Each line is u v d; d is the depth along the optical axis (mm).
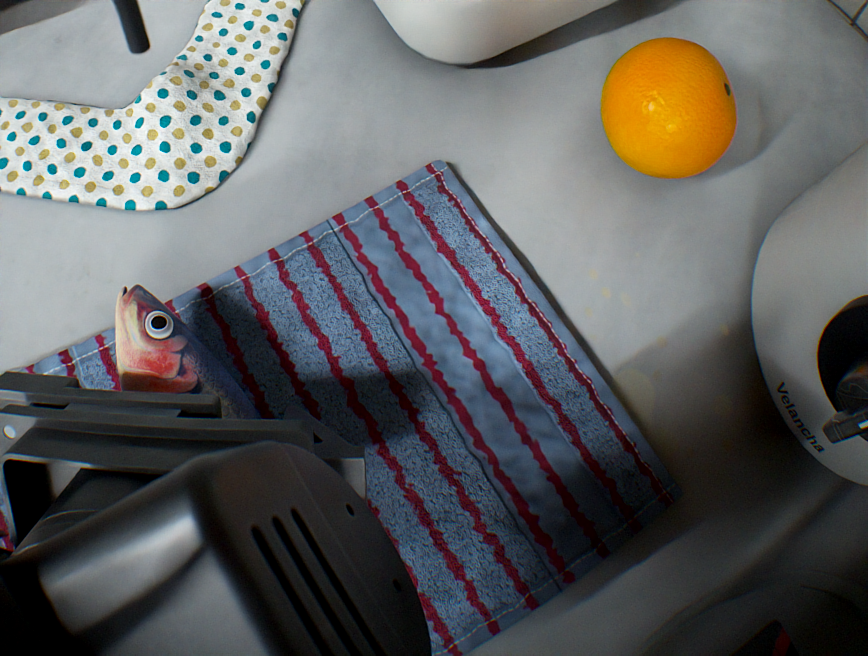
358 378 275
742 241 303
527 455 247
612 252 307
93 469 173
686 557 213
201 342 266
